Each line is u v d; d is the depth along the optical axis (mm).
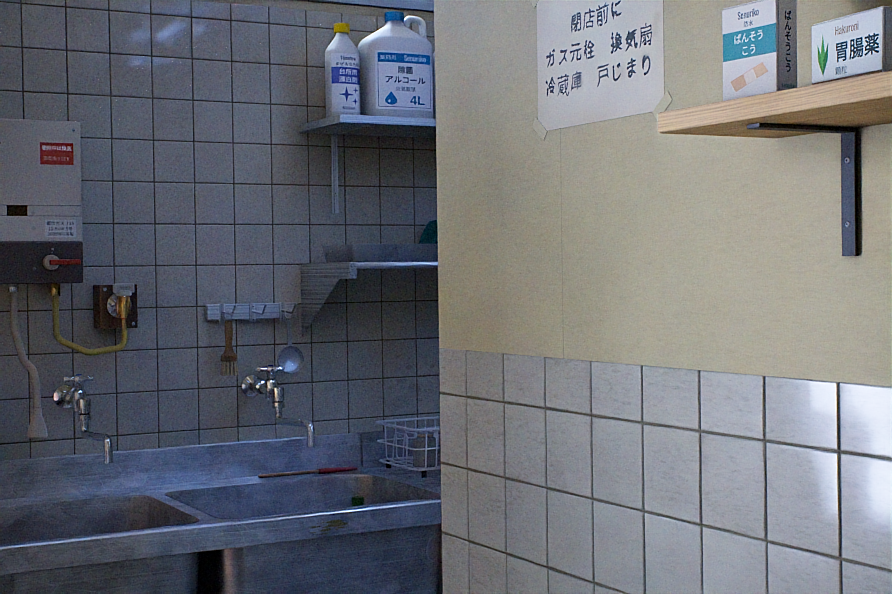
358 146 3618
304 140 3543
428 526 3087
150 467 3334
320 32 3563
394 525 3002
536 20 1756
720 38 1444
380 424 3554
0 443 3183
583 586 1689
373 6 3637
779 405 1376
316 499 3426
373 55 3443
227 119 3442
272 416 3505
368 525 2971
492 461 1877
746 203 1413
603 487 1647
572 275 1696
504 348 1843
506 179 1829
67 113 3252
